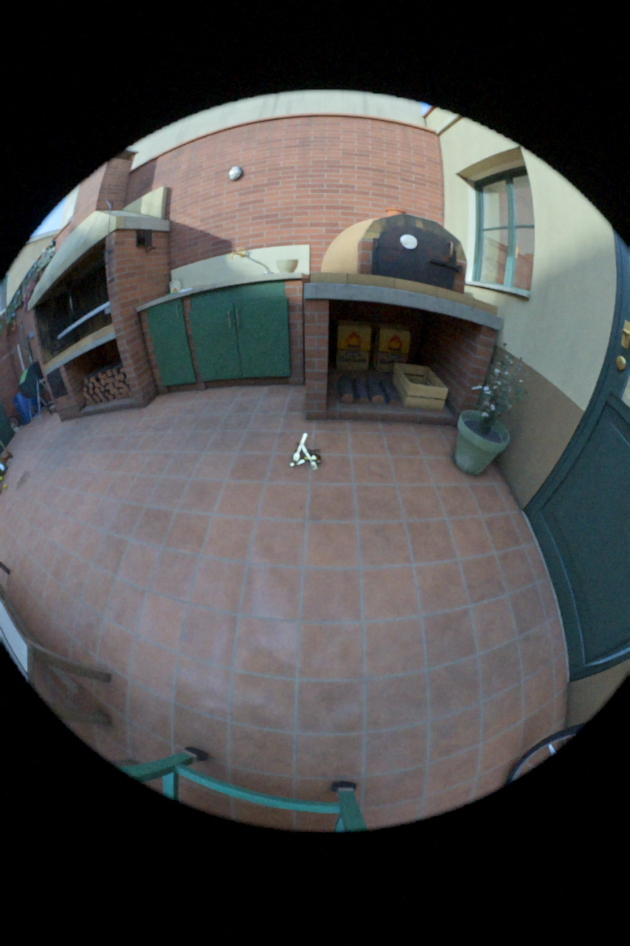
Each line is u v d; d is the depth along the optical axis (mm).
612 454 386
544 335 671
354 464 1182
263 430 1380
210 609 641
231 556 802
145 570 699
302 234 1389
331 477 1115
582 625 341
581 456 566
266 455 1219
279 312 1418
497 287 881
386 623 635
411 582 740
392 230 711
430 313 1634
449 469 1166
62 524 739
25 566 420
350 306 1777
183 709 337
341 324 1726
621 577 234
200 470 1126
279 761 250
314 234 1391
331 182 985
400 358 1873
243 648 556
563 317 507
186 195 868
